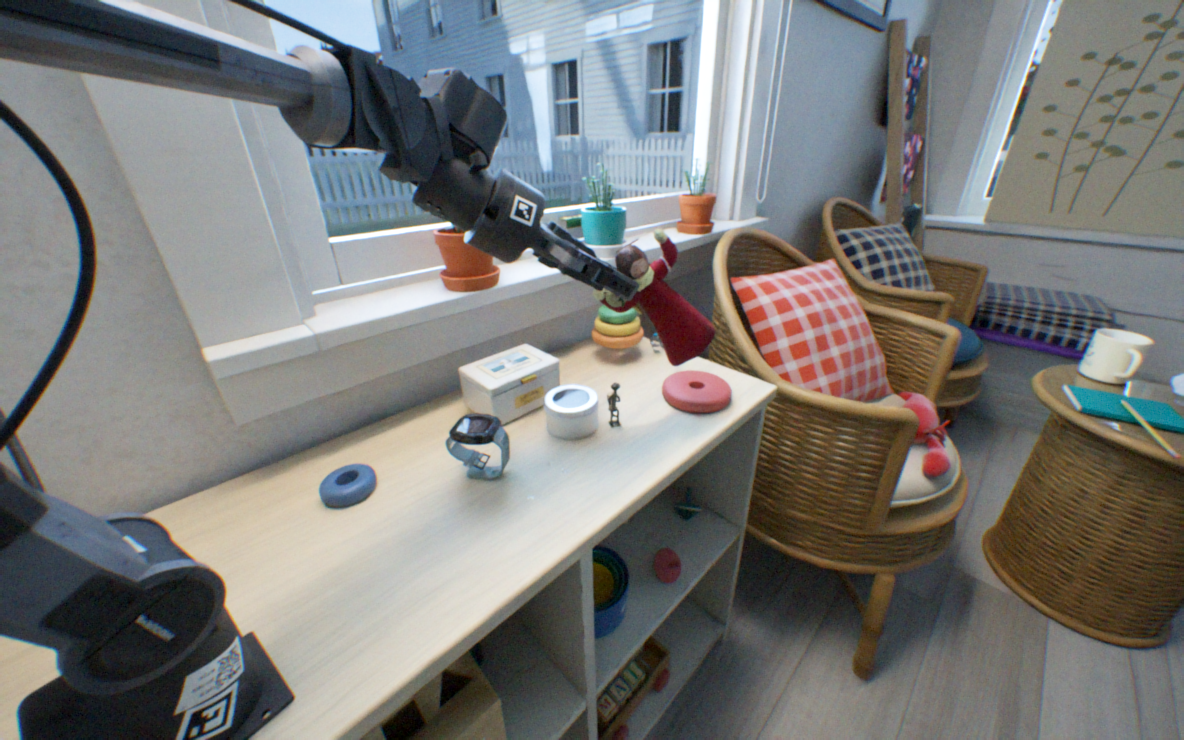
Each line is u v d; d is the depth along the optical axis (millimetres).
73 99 367
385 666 326
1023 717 827
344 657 332
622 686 778
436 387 688
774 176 1260
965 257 1926
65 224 383
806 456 773
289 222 527
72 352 408
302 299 526
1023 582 1036
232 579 393
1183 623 983
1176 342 1579
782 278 987
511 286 660
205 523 452
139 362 442
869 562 815
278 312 497
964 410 1763
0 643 345
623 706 768
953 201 1991
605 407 643
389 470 523
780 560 1142
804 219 1498
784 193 1335
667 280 1010
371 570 400
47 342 396
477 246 398
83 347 412
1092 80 1605
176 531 443
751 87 1029
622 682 784
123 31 194
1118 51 1552
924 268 1488
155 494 482
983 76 1804
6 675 323
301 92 258
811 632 974
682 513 817
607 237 784
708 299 1200
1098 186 1640
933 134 1984
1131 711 833
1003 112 1843
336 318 533
